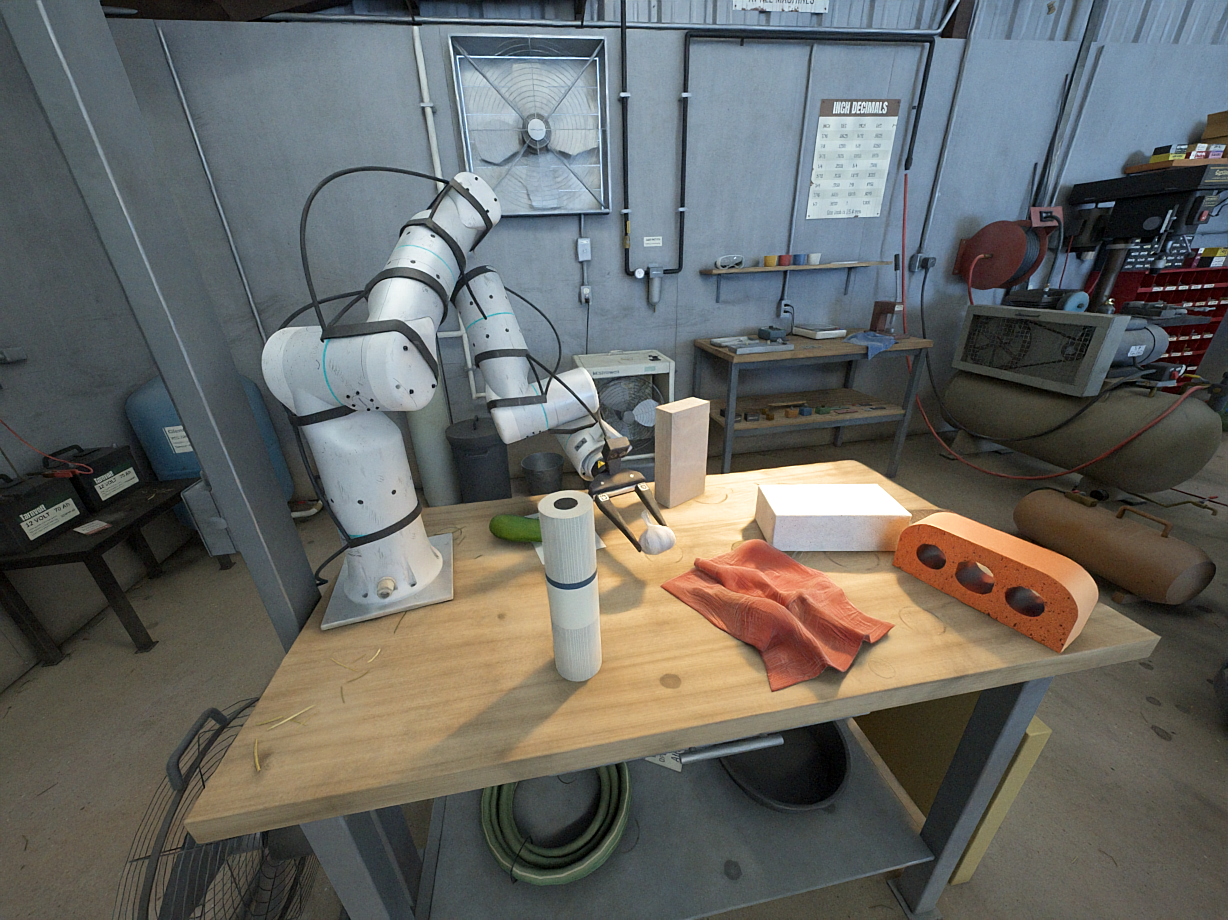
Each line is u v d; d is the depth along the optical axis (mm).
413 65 2103
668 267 2647
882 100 2476
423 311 636
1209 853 1033
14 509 1513
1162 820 1096
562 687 555
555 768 492
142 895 672
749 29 2274
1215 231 3129
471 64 2221
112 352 2132
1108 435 2158
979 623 621
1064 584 552
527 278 2546
